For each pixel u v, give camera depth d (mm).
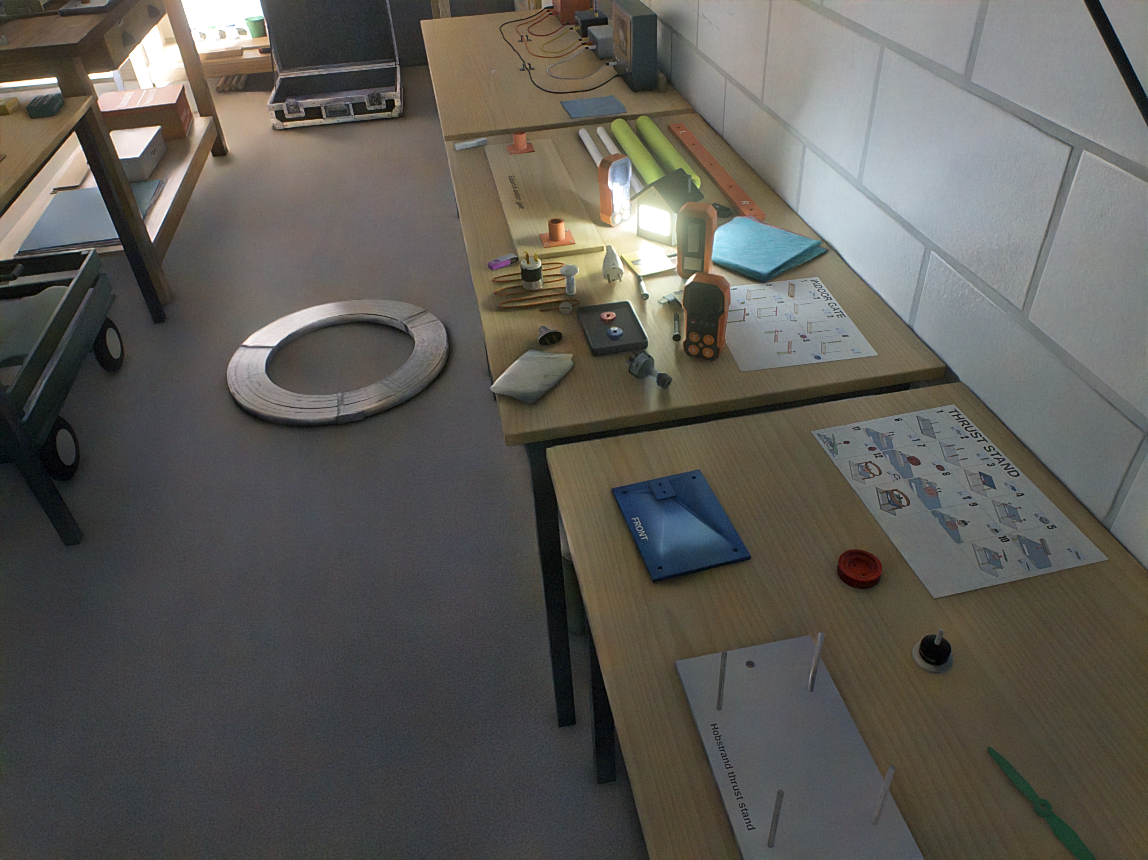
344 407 2462
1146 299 856
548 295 1442
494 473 2247
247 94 5136
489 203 1768
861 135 1368
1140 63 819
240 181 4006
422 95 4943
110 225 3128
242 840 1497
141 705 1729
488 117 2209
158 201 3336
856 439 1103
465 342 2772
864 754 745
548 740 1622
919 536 962
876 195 1349
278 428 2452
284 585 1969
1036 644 841
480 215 1722
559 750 1604
